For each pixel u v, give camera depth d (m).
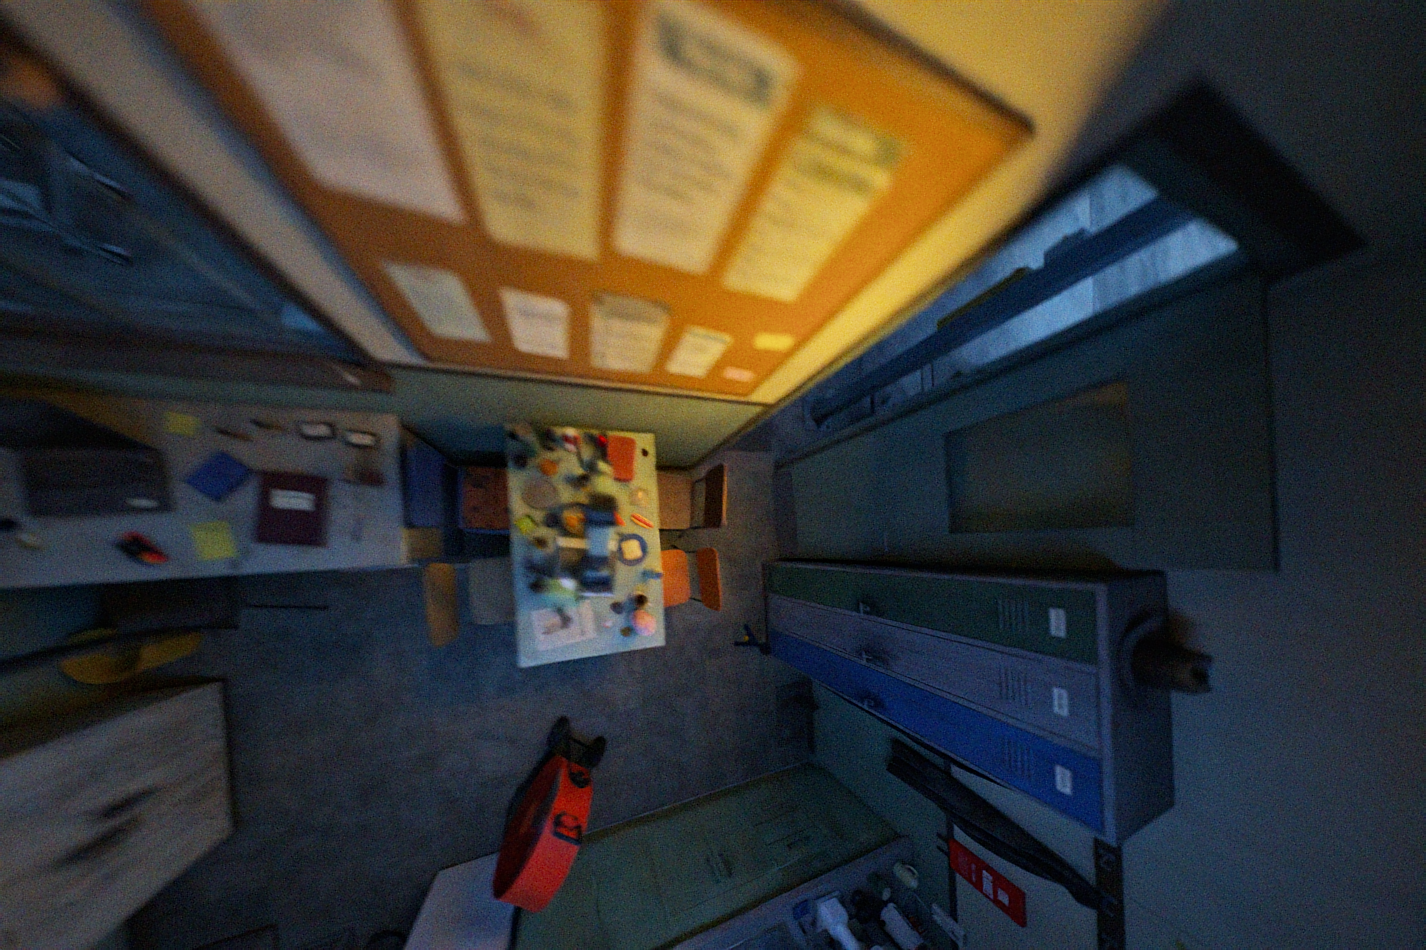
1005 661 1.136
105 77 0.368
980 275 3.568
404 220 0.530
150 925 1.529
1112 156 0.498
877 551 1.798
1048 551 1.143
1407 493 0.726
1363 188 0.574
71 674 1.300
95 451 0.989
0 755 1.013
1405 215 0.631
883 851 1.856
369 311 0.732
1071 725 0.989
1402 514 0.732
